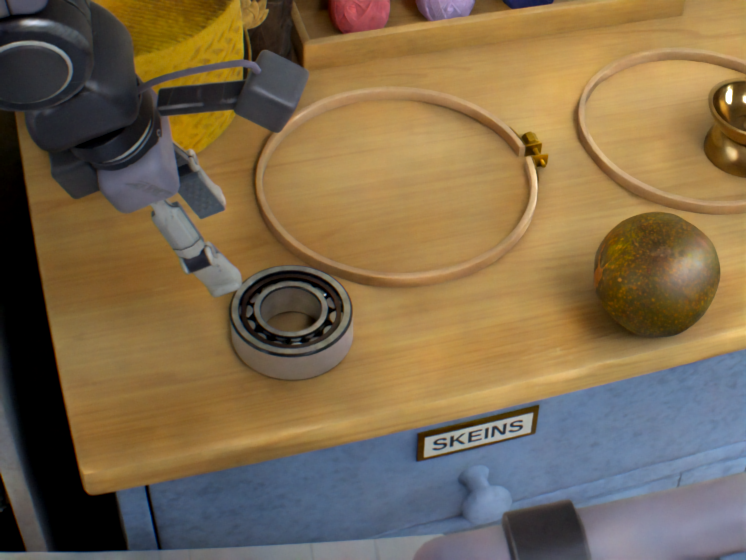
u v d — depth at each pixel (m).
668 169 1.010
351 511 0.892
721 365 0.954
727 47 1.129
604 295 0.850
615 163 1.007
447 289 0.894
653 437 0.977
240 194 0.928
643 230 0.846
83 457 0.750
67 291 0.839
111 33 0.604
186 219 0.678
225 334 0.837
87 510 1.438
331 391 0.818
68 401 0.778
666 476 1.022
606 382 0.881
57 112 0.581
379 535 0.924
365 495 0.887
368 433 0.818
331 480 0.863
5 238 1.172
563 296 0.904
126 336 0.821
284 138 0.975
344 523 0.897
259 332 0.822
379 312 0.870
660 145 1.028
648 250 0.836
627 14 1.128
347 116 1.002
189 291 0.857
